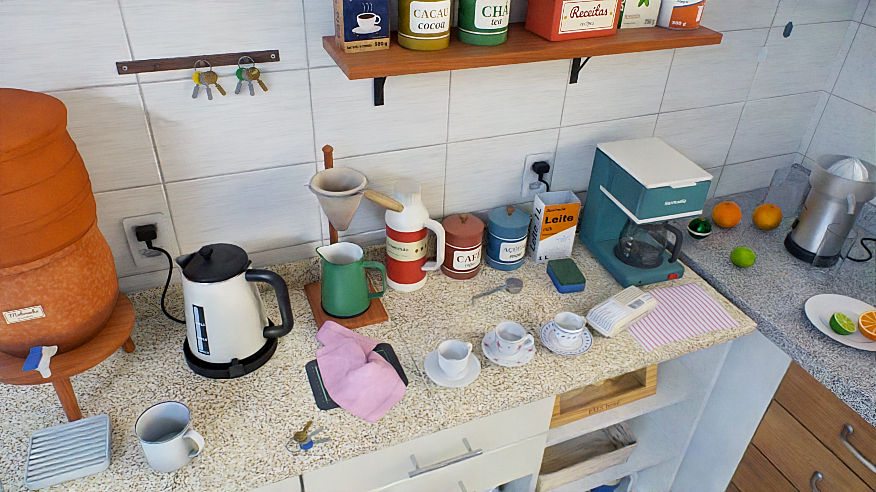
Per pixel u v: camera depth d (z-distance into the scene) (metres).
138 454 1.038
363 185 1.177
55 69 1.020
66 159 0.910
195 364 1.182
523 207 1.595
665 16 1.296
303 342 1.275
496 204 1.553
